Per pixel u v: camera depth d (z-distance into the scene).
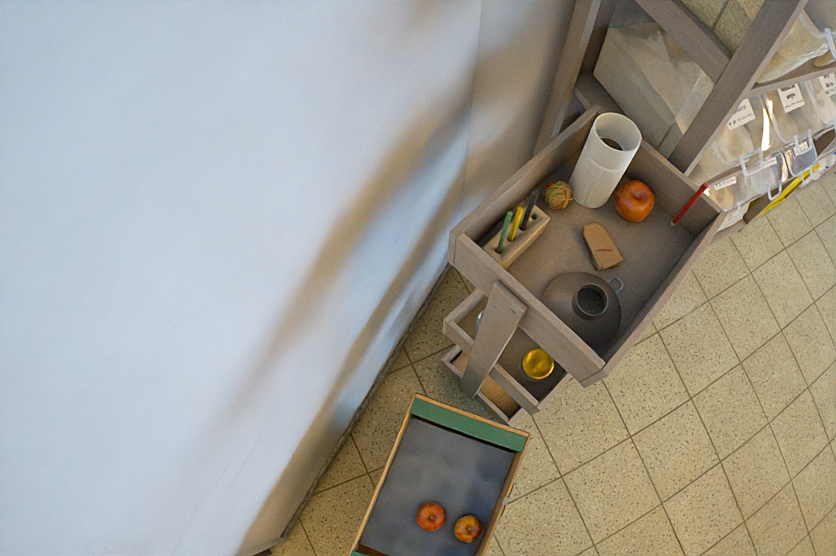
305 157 0.575
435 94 0.856
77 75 0.238
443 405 1.150
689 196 0.773
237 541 1.051
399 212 1.017
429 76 0.787
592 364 0.662
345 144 0.652
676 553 1.474
